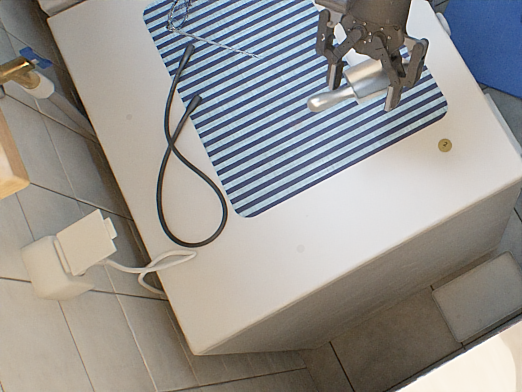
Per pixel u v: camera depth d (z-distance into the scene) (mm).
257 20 1095
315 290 994
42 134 972
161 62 1079
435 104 1058
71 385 723
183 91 1064
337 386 1760
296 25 1093
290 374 1584
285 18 1096
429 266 1435
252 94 1063
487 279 1828
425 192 1024
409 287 1601
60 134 1033
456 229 1163
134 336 924
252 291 986
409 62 826
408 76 835
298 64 1076
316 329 1413
